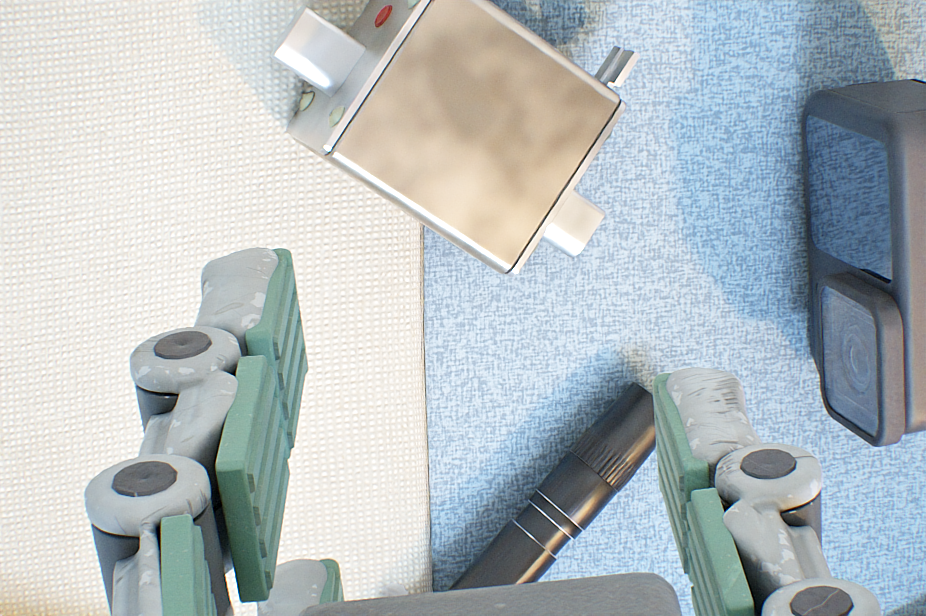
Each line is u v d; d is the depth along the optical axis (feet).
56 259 1.355
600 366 1.492
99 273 1.365
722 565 0.828
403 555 1.481
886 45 1.490
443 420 1.469
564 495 1.457
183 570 0.697
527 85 1.319
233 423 0.797
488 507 1.496
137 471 0.757
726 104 1.467
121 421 1.395
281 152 1.379
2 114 1.320
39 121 1.328
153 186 1.361
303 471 1.441
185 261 1.379
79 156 1.342
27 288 1.354
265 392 0.833
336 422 1.439
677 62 1.449
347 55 1.316
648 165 1.462
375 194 1.406
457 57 1.298
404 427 1.456
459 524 1.493
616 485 1.465
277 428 0.851
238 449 0.776
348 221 1.405
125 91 1.339
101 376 1.384
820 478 0.885
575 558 1.526
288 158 1.381
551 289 1.466
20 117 1.324
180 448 0.787
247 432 0.789
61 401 1.380
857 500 1.581
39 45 1.315
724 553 0.836
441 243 1.435
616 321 1.486
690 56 1.450
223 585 0.770
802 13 1.465
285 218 1.391
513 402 1.480
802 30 1.468
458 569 1.502
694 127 1.465
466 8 1.292
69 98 1.330
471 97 1.308
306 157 1.385
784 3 1.459
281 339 0.891
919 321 1.364
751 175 1.486
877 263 1.387
